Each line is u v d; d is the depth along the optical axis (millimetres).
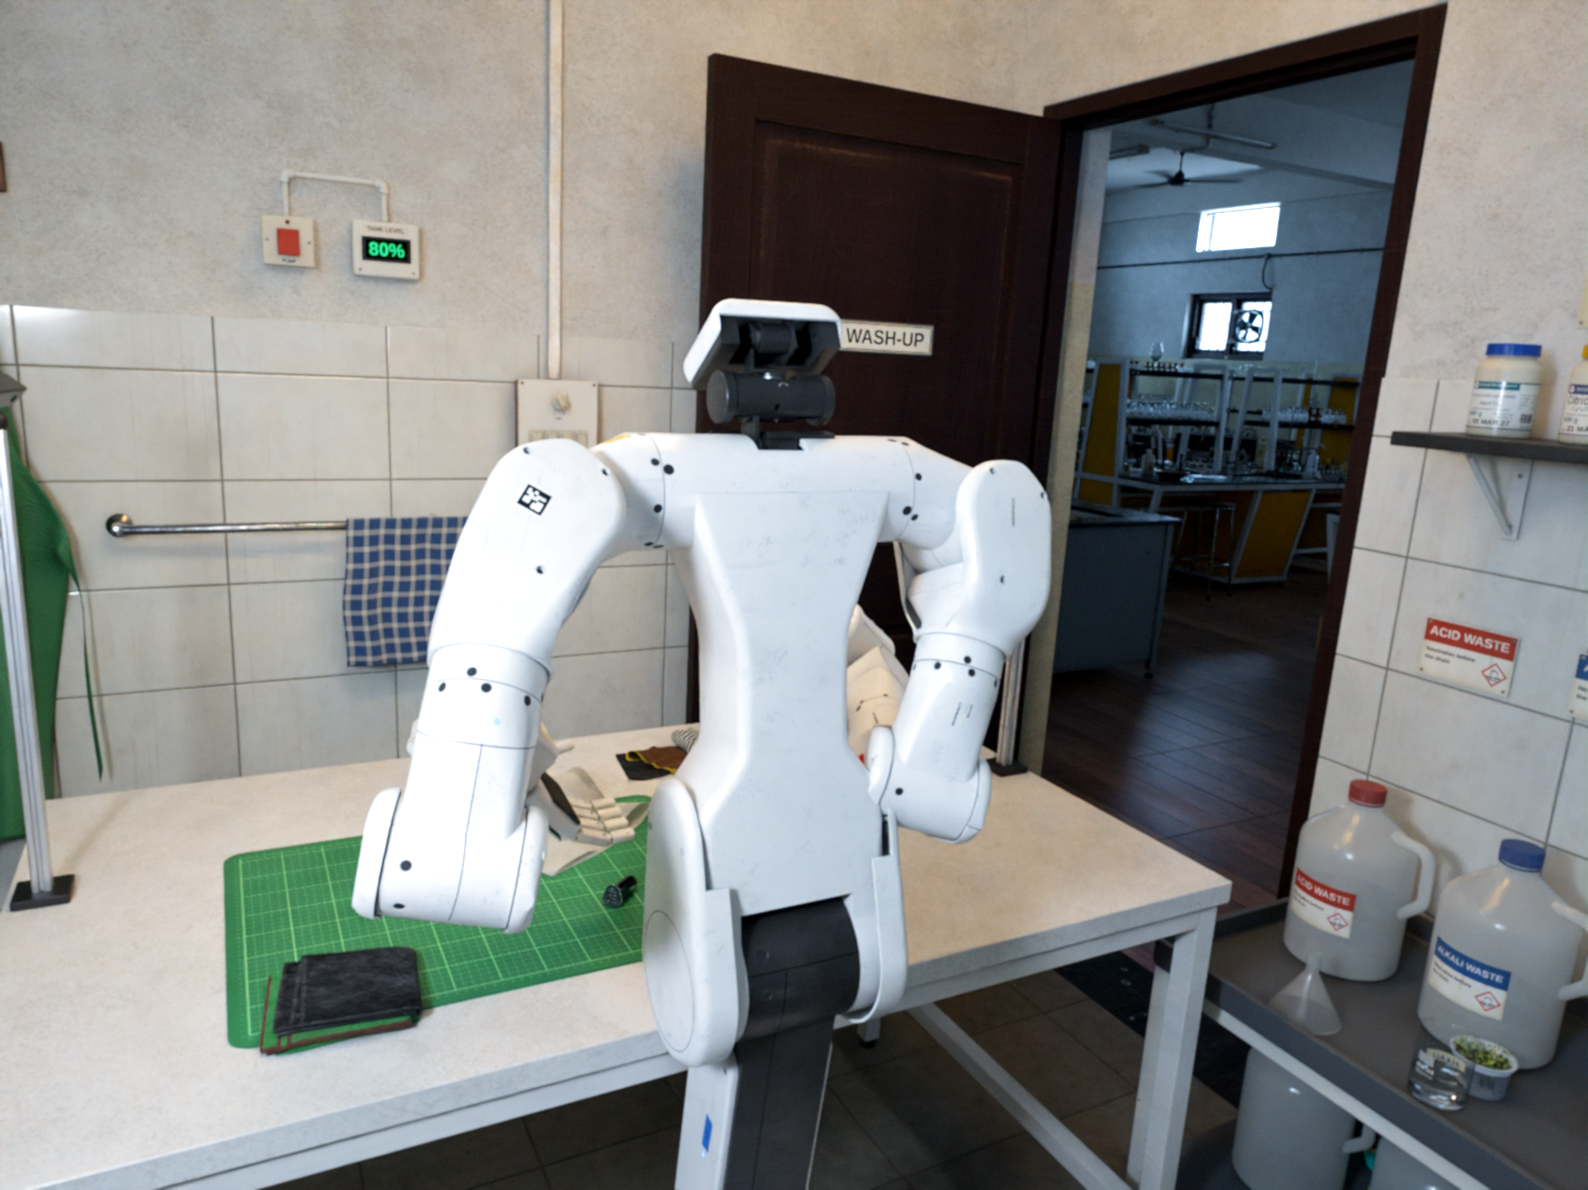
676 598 2514
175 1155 922
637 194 2273
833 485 968
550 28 2109
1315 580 8345
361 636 2128
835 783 998
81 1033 1067
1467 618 1772
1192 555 7695
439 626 787
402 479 2175
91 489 1928
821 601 972
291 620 2132
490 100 2100
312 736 2199
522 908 759
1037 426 2729
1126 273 13012
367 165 2025
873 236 2367
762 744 959
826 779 993
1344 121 8725
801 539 957
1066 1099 2248
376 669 2230
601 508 834
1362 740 1948
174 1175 925
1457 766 1800
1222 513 7789
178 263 1919
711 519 915
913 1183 1996
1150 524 5135
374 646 2139
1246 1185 1799
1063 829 1663
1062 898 1446
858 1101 2209
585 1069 1093
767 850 972
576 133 2189
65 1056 1033
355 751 2246
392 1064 1046
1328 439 8688
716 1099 1049
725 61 2125
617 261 2284
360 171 2022
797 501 951
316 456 2089
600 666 2461
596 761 1836
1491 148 1702
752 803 960
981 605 1012
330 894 1350
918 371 2497
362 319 2078
